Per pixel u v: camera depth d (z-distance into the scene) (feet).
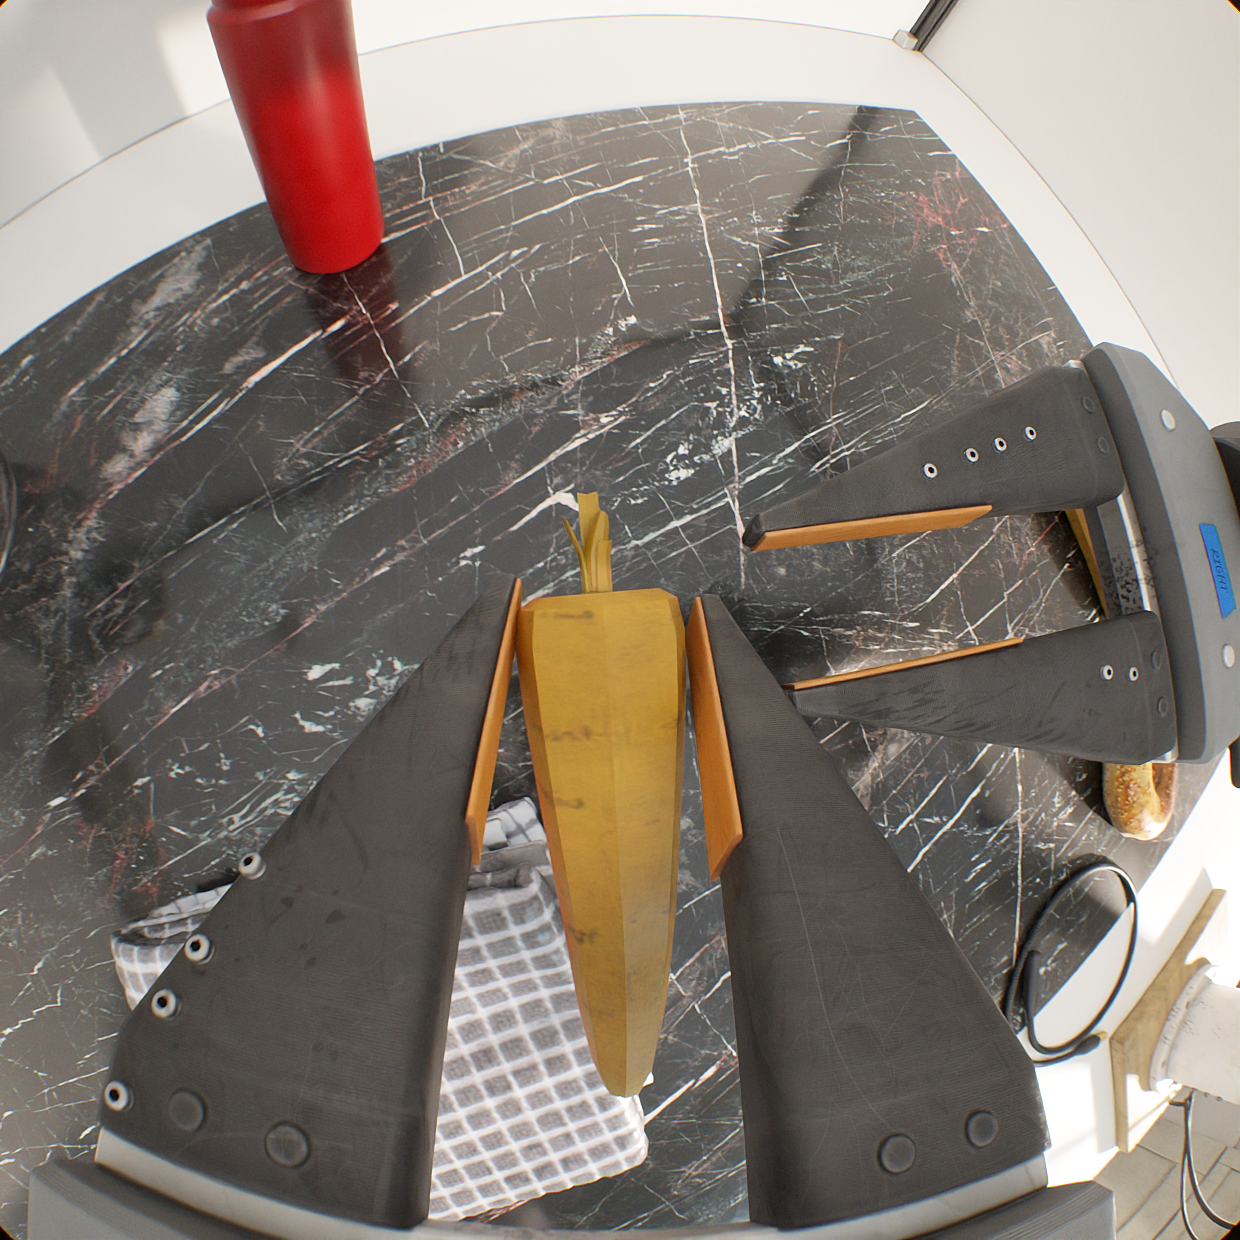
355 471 0.793
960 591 0.959
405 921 0.190
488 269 0.885
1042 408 0.372
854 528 0.365
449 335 0.853
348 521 0.781
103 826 0.635
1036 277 1.205
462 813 0.237
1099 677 0.341
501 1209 0.641
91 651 0.671
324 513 0.776
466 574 0.802
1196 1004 0.863
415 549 0.794
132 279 0.759
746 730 0.289
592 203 0.948
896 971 0.190
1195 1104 1.593
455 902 0.211
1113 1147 0.868
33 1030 0.521
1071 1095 0.863
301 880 0.192
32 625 0.650
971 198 1.213
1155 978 0.959
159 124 0.797
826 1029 0.172
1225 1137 1.210
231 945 0.165
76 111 0.606
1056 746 0.339
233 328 0.787
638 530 0.859
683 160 1.013
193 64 0.707
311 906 0.185
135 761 0.665
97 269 0.749
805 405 0.953
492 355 0.861
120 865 0.632
